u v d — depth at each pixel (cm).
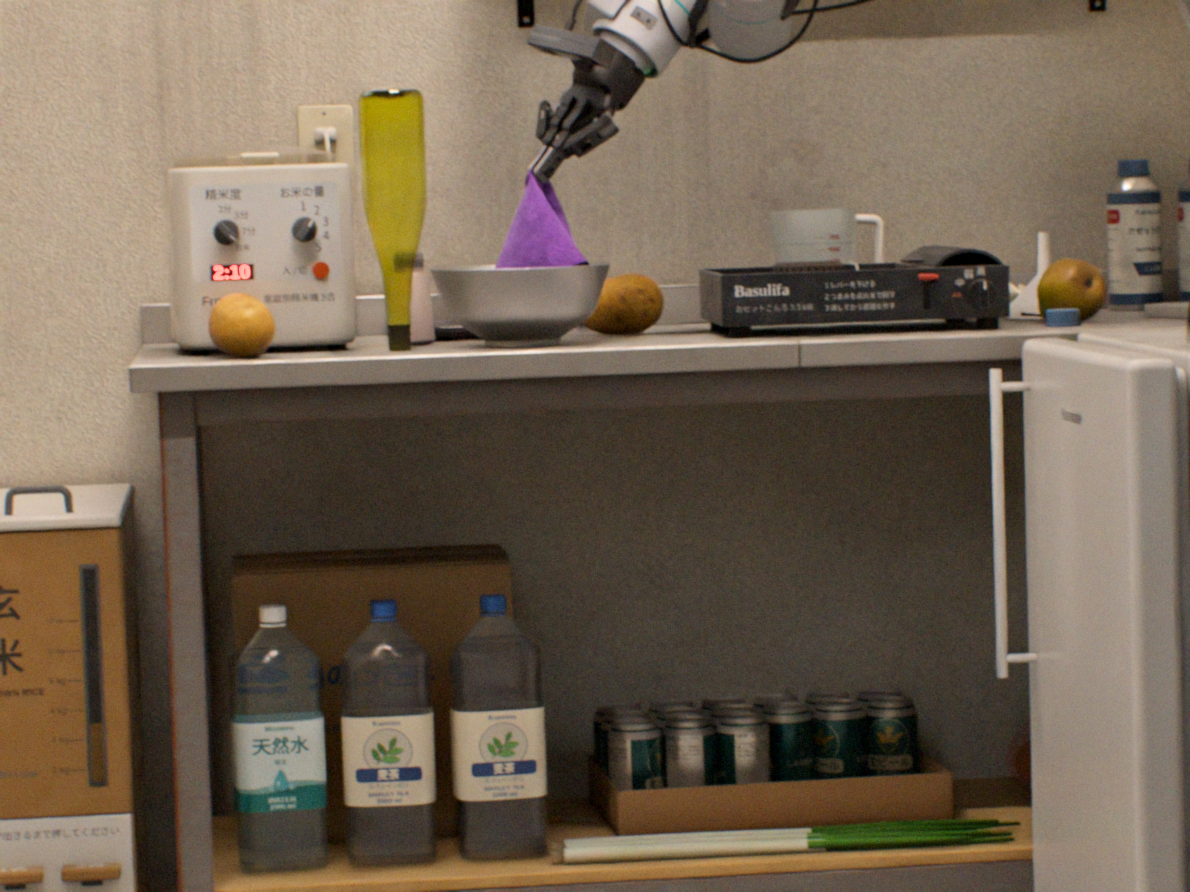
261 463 443.7
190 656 391.7
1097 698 359.8
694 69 445.4
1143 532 343.2
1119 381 345.5
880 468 451.9
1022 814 425.0
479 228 444.2
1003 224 451.1
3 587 398.9
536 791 406.2
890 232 449.6
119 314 440.4
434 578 419.2
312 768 402.6
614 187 445.6
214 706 445.5
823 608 452.6
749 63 410.7
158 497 442.7
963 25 448.5
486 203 444.1
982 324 405.5
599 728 437.2
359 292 443.3
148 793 445.5
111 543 399.8
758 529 450.9
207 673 440.7
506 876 398.3
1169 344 360.6
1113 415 348.4
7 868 400.6
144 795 439.2
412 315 410.1
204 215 399.5
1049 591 379.7
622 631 450.1
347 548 445.7
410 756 403.3
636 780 423.2
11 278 438.7
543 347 397.0
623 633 450.2
